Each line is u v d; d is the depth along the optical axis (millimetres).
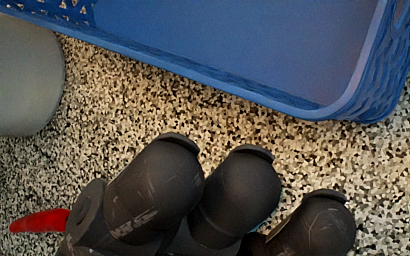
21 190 452
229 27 341
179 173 143
